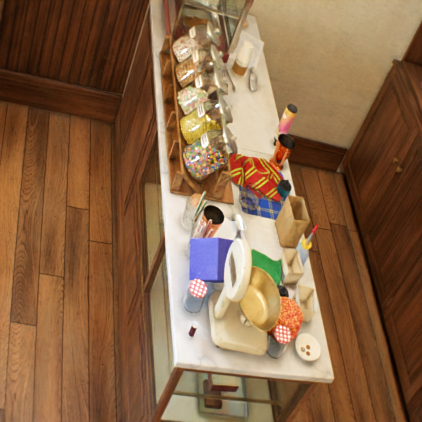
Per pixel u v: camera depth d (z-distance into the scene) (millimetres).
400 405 4019
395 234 4271
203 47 3627
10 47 4156
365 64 4546
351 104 4746
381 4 4266
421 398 3779
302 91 4632
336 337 4169
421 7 4306
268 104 3712
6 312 3496
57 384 3361
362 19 4323
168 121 3275
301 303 2951
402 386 3970
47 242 3851
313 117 4782
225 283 2600
